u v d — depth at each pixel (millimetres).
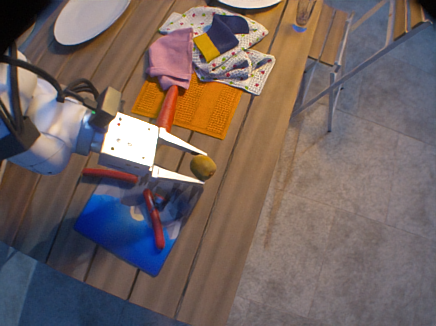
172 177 434
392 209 1303
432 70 1513
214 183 556
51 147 302
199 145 574
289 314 1190
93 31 635
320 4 676
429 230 1281
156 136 415
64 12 643
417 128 1410
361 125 1405
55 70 619
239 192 552
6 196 544
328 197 1313
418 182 1338
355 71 894
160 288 508
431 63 1527
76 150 352
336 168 1347
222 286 510
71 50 633
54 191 548
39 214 536
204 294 507
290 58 628
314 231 1275
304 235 1270
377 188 1327
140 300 502
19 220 533
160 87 603
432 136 1402
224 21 616
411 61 1521
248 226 536
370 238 1270
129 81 609
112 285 508
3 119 225
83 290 1200
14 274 1206
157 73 588
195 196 547
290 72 618
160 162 564
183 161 565
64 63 624
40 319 1162
